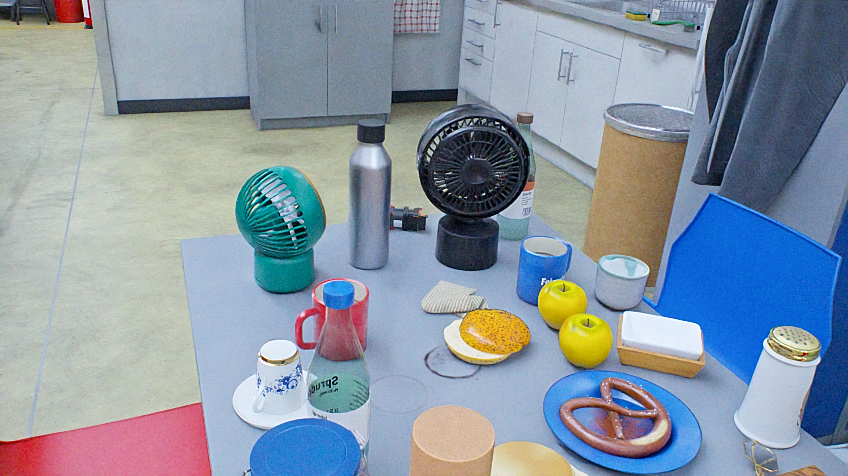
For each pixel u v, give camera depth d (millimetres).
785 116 1592
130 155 3876
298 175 1124
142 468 1175
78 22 7558
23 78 5275
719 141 1692
